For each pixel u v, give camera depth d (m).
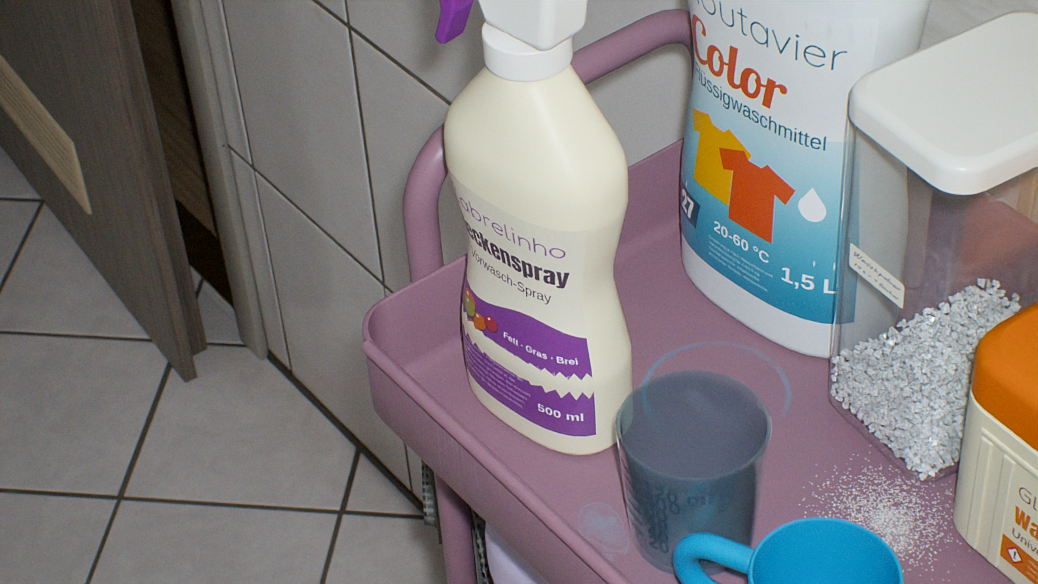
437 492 0.991
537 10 0.718
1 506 1.789
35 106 1.926
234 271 1.853
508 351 0.839
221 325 1.954
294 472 1.800
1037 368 0.737
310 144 1.587
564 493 0.844
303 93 1.551
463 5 0.772
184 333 1.846
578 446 0.853
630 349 0.840
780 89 0.812
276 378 1.893
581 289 0.800
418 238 0.872
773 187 0.847
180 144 2.178
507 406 0.863
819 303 0.870
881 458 0.849
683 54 1.084
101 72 1.666
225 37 1.633
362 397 1.756
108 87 1.667
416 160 0.857
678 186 0.961
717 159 0.869
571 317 0.809
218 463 1.813
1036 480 0.745
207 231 2.058
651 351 0.906
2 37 1.942
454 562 1.020
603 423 0.846
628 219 0.949
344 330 1.716
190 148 2.172
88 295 1.999
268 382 1.890
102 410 1.874
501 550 0.947
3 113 2.093
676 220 0.971
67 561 1.736
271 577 1.708
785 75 0.804
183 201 2.103
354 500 1.770
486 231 0.804
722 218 0.883
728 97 0.844
